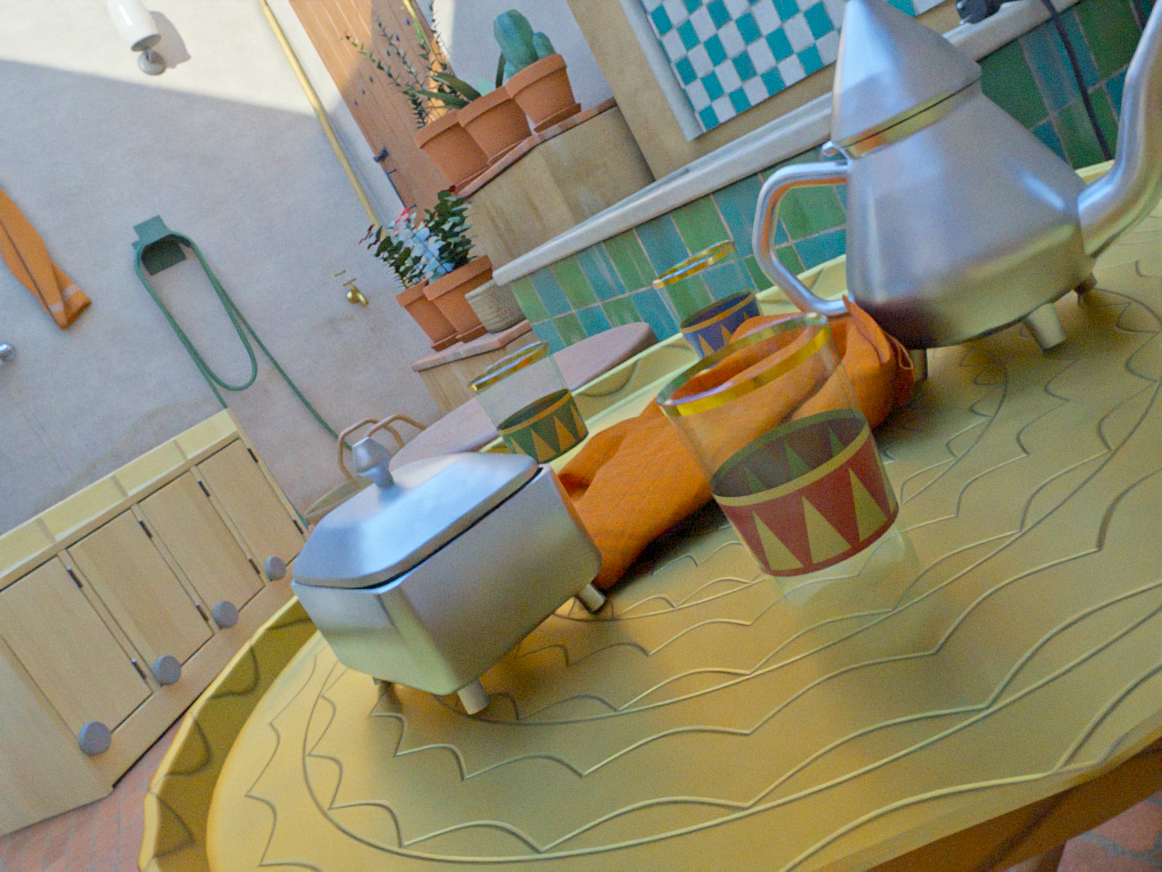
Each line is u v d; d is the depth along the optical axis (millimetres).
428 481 372
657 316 1416
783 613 313
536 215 2100
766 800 232
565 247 1497
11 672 1770
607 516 424
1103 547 256
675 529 418
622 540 406
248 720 479
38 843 1784
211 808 397
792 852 212
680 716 287
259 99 3507
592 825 259
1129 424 310
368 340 3675
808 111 1538
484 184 2229
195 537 2334
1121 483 280
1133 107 363
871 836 204
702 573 374
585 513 440
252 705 492
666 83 1802
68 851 1663
